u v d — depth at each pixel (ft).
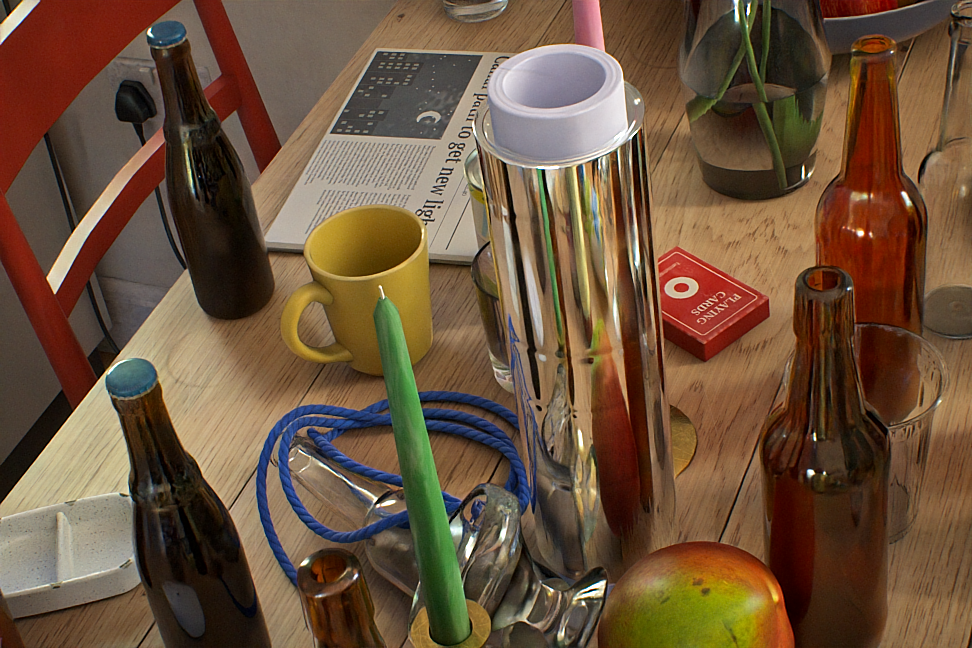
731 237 4.431
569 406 3.214
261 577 3.751
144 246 7.889
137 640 3.660
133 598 3.751
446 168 4.761
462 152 4.809
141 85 7.211
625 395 3.211
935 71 4.877
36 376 7.671
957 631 3.417
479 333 4.270
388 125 4.955
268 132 5.942
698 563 3.089
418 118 4.963
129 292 8.082
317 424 3.951
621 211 2.974
